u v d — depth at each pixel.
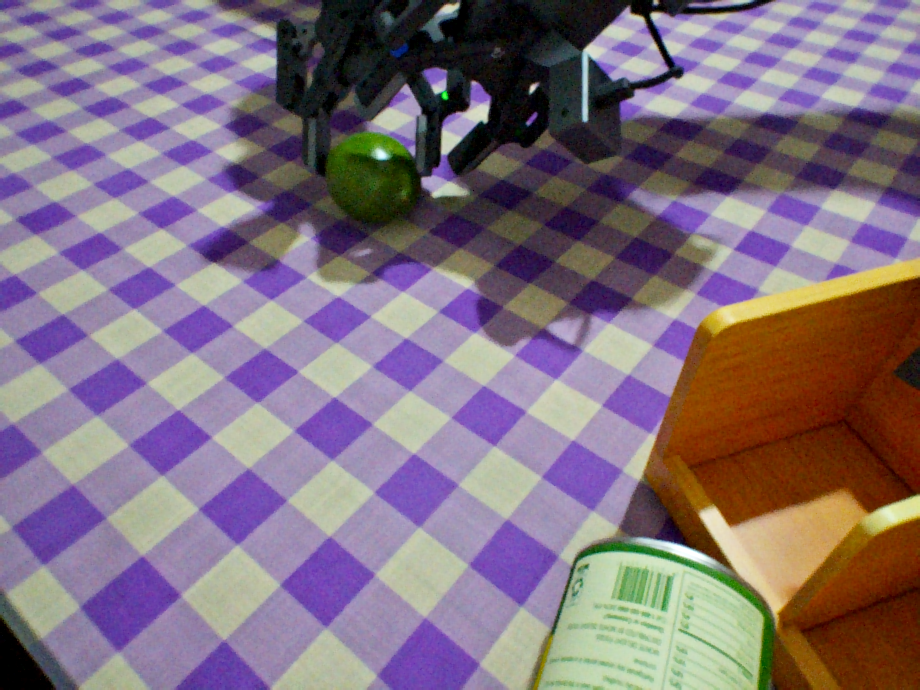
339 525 0.314
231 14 0.752
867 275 0.269
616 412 0.362
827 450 0.334
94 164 0.533
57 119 0.582
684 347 0.397
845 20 0.746
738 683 0.205
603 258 0.455
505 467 0.337
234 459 0.340
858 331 0.286
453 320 0.412
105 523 0.315
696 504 0.295
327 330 0.405
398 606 0.288
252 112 0.595
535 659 0.273
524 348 0.395
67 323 0.408
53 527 0.313
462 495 0.326
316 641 0.278
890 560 0.236
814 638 0.271
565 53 0.363
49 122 0.578
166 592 0.292
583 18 0.373
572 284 0.436
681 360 0.389
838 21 0.745
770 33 0.723
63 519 0.316
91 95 0.613
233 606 0.288
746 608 0.220
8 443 0.346
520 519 0.317
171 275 0.440
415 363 0.386
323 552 0.305
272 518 0.317
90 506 0.321
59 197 0.500
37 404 0.364
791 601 0.253
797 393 0.309
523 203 0.500
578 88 0.343
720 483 0.320
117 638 0.279
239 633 0.280
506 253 0.458
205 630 0.281
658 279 0.440
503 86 0.427
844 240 0.470
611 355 0.392
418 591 0.292
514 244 0.465
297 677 0.268
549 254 0.458
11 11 0.746
